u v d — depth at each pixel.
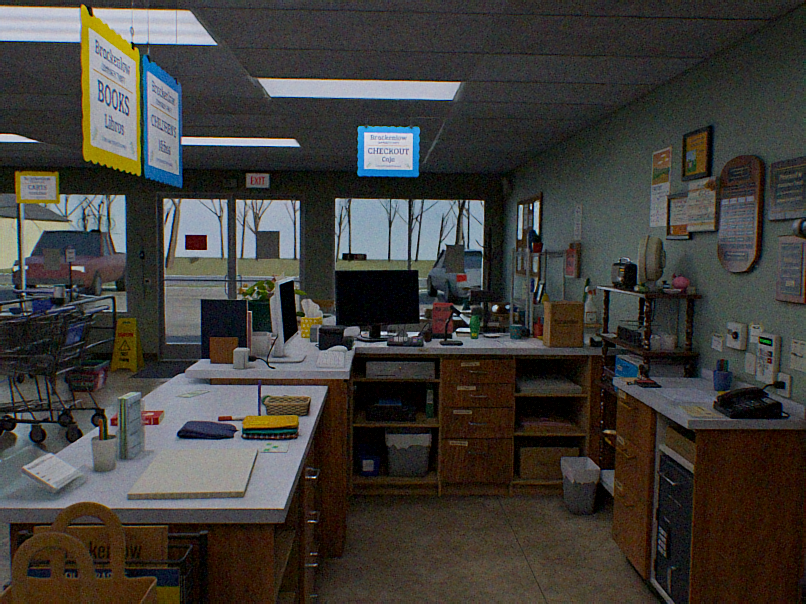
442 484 4.584
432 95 4.641
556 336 4.482
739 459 2.761
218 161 8.537
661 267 3.864
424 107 5.019
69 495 1.985
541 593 3.297
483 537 3.922
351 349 4.239
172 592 1.741
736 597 2.801
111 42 2.025
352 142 6.796
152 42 3.487
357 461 4.621
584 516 4.246
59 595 1.684
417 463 4.595
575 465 4.463
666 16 2.982
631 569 3.555
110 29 2.016
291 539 2.496
